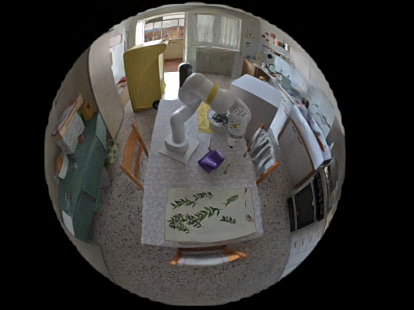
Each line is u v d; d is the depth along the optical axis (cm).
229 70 328.1
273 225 130.5
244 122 47.6
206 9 122.5
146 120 221.6
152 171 84.7
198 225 66.9
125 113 234.1
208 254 66.6
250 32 188.7
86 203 86.2
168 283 86.4
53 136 58.8
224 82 312.5
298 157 142.4
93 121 124.6
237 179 83.7
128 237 119.1
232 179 83.6
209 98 47.2
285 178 168.1
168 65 385.0
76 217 65.4
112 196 145.9
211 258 58.3
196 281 91.5
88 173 97.0
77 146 103.4
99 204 136.3
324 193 66.8
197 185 81.0
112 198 144.4
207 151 94.7
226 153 94.3
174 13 141.5
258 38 201.0
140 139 109.5
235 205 73.5
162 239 61.6
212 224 67.3
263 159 101.0
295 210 116.9
